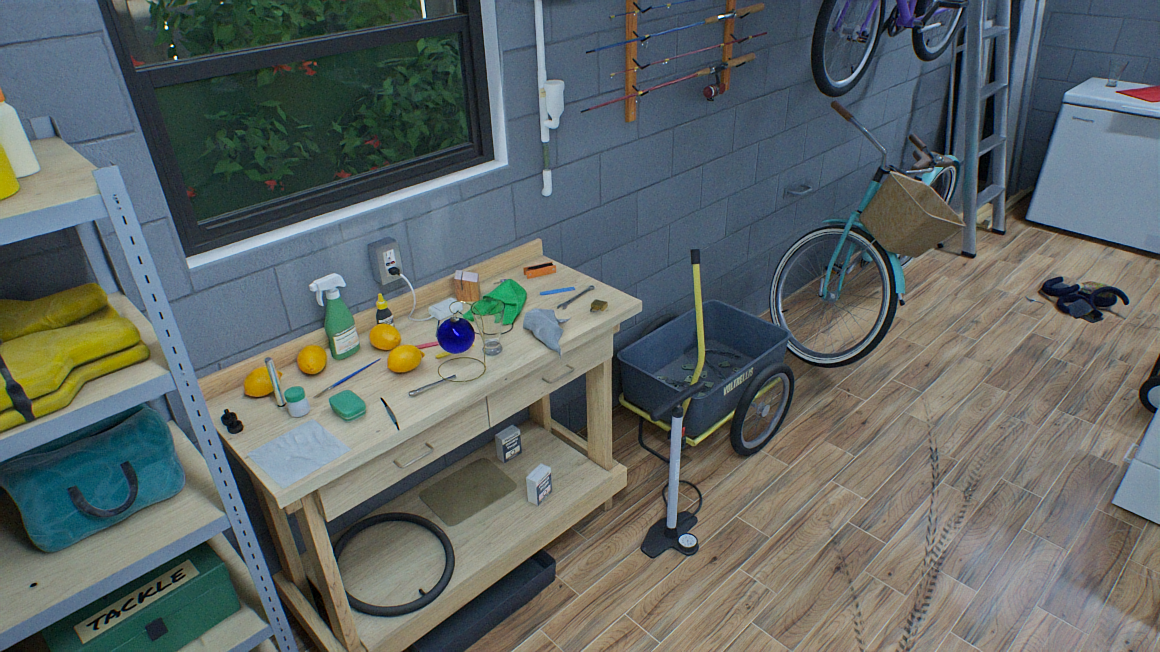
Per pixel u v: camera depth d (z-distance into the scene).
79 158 1.384
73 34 1.476
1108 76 4.679
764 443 3.052
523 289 2.373
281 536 2.183
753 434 3.145
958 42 4.466
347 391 1.906
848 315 3.940
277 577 2.317
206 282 1.844
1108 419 3.168
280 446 1.776
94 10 1.485
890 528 2.686
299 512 1.836
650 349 3.097
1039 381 3.408
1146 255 4.433
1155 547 2.583
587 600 2.457
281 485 1.663
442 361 2.066
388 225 2.151
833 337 3.764
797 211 3.845
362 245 2.115
